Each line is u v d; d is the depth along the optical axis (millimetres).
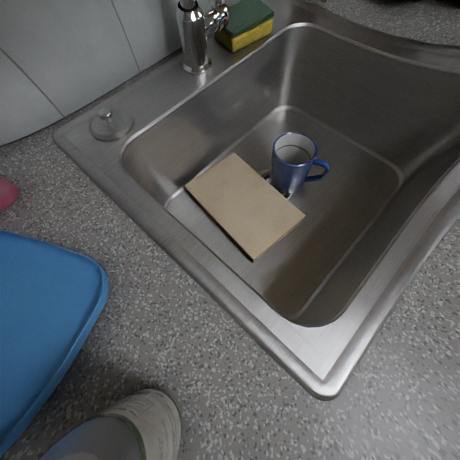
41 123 392
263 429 236
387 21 494
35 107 378
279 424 238
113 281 297
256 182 534
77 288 292
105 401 248
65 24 357
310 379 249
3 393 256
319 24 502
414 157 523
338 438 235
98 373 257
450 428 243
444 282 291
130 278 298
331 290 388
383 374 254
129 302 286
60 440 154
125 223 329
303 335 267
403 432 239
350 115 564
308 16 513
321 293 432
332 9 521
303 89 603
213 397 247
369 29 484
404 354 261
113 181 354
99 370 258
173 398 247
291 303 447
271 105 628
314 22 505
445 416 245
